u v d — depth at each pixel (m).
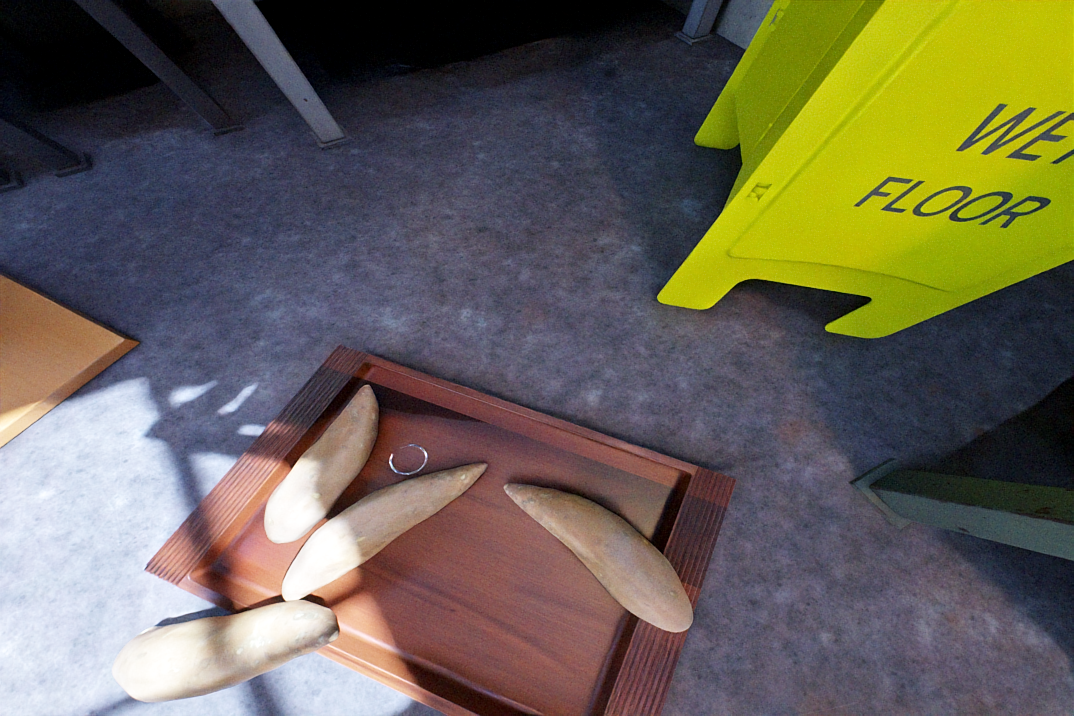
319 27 0.618
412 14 0.636
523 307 0.391
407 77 0.561
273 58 0.381
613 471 0.313
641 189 0.464
